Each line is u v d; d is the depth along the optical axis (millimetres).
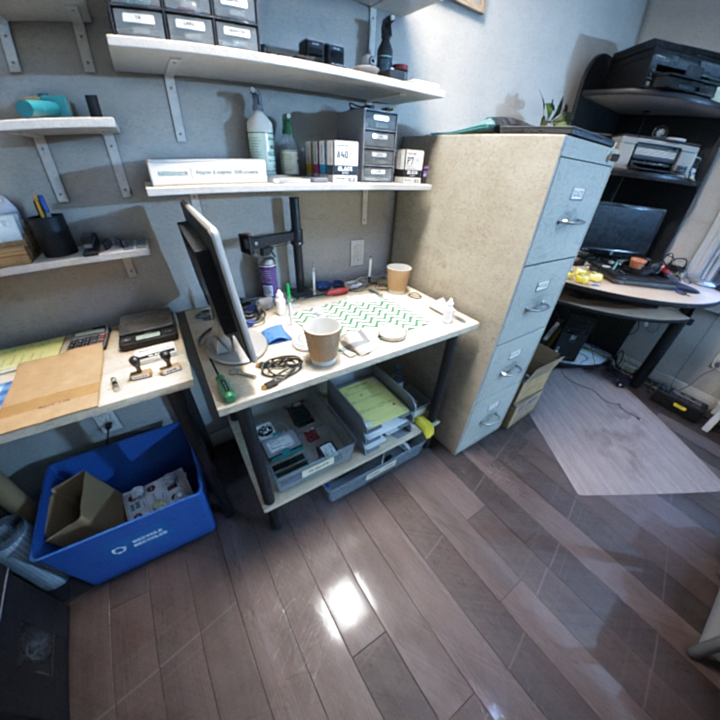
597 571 1055
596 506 1276
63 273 828
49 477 966
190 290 1053
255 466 893
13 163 654
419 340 957
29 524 846
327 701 762
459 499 1294
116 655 801
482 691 786
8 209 683
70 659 776
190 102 787
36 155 672
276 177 854
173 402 795
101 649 808
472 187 976
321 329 835
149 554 1001
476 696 777
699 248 1687
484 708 755
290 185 822
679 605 949
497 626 918
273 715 731
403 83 832
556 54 1350
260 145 862
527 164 810
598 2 1305
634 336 2144
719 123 1396
